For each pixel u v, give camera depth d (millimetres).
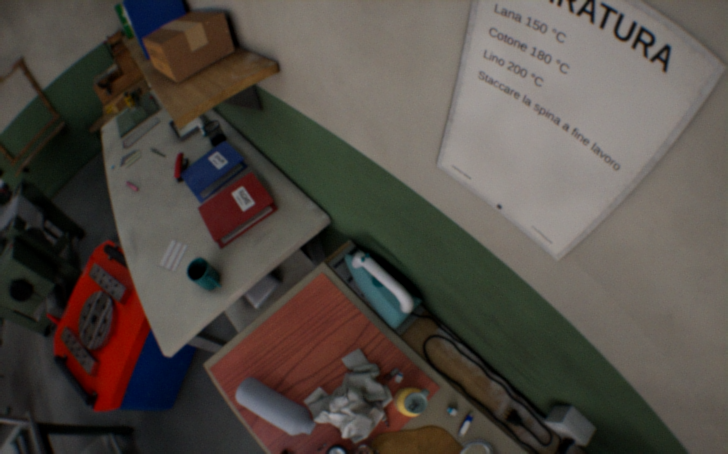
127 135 1321
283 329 796
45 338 1478
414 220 571
